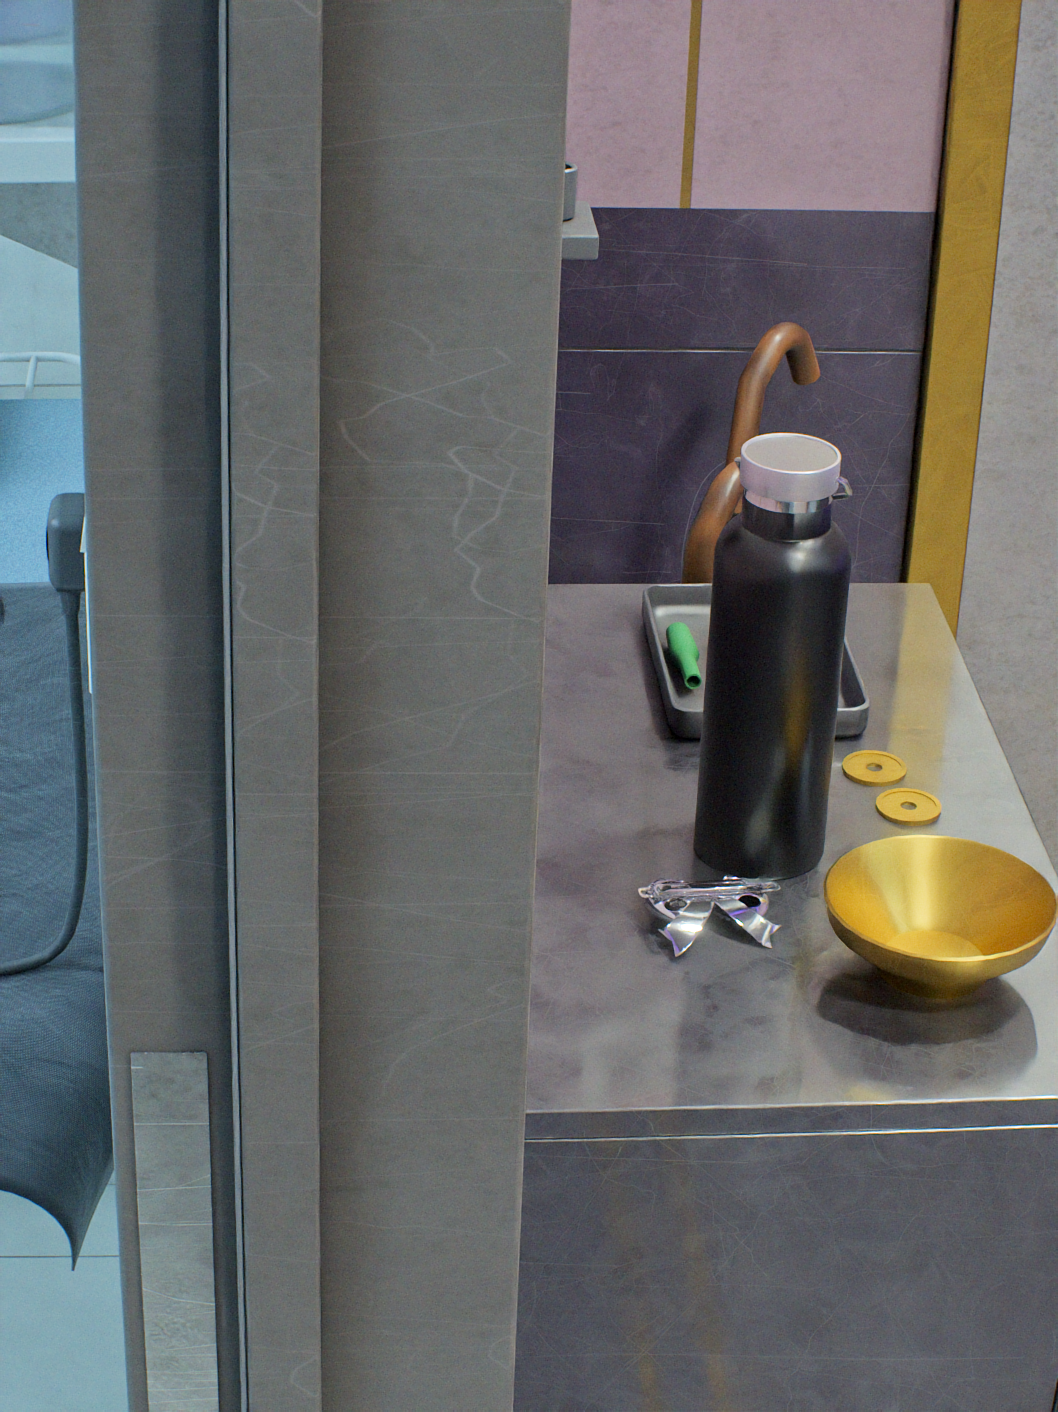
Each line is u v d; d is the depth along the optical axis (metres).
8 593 1.879
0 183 1.436
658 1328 1.553
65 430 2.107
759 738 1.627
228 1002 1.023
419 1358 1.108
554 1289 1.534
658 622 1.935
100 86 0.863
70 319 2.353
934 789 1.766
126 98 0.866
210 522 0.935
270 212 0.874
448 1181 1.068
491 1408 1.123
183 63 0.862
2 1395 2.509
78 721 1.446
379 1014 1.030
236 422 0.906
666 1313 1.548
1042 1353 1.585
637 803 1.741
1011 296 2.461
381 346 0.911
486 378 0.919
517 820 0.997
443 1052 1.040
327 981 1.022
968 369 2.419
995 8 2.270
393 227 0.892
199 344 0.905
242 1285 1.071
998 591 2.595
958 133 2.319
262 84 0.855
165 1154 1.051
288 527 0.925
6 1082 1.419
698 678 1.849
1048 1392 1.599
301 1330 1.082
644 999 1.566
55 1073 1.435
